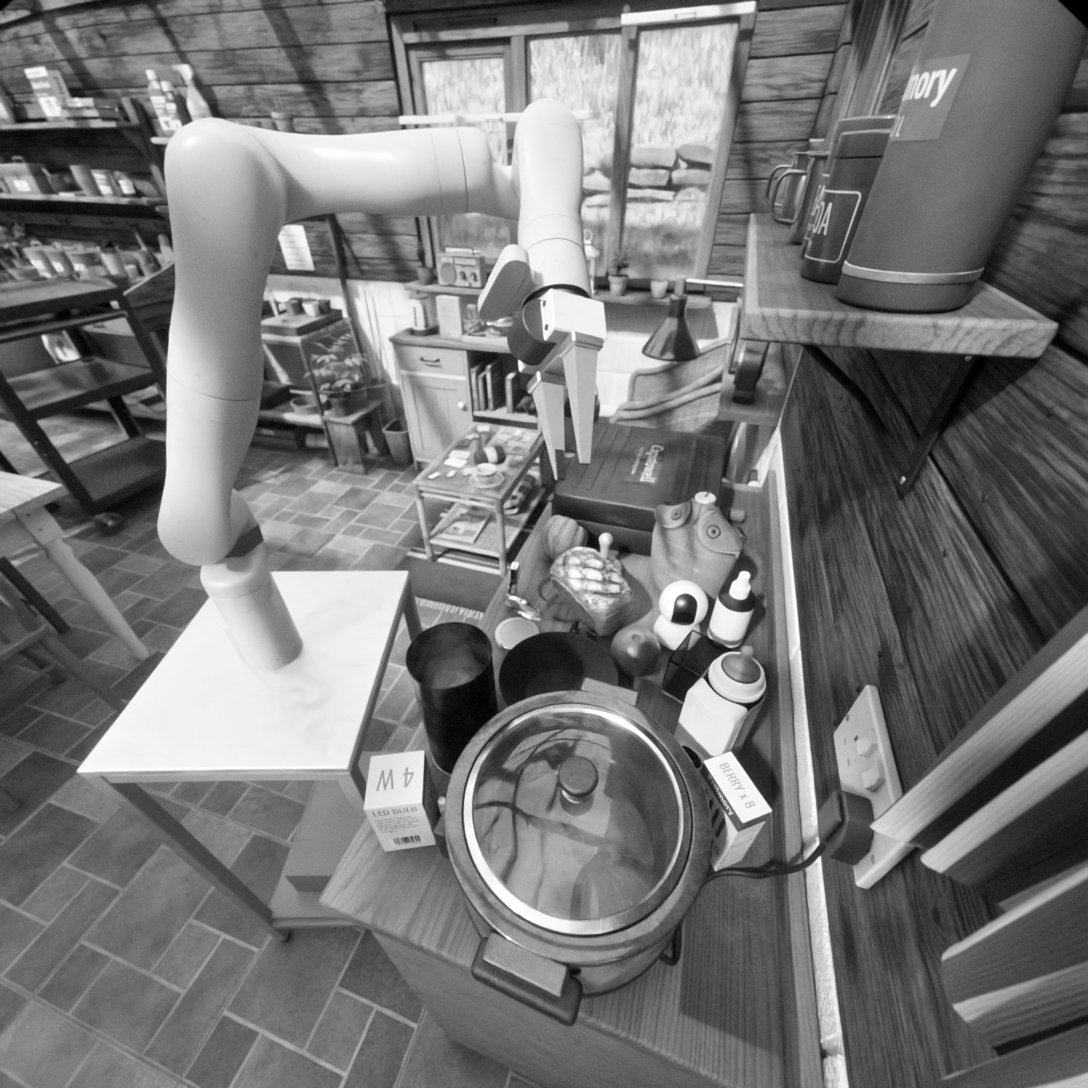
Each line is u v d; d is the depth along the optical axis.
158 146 2.864
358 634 0.926
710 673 0.599
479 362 2.735
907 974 0.349
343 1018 1.170
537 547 1.070
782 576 0.915
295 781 1.602
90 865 1.430
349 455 3.069
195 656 0.890
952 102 0.287
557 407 0.524
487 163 0.502
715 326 2.514
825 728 0.576
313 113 2.513
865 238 0.345
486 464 2.137
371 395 3.172
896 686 0.434
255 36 2.403
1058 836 0.195
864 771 0.436
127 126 2.713
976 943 0.207
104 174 2.912
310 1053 1.129
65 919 1.334
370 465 3.217
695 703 0.579
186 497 0.628
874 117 0.429
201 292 0.489
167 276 3.008
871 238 0.341
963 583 0.367
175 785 1.600
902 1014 0.348
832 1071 0.423
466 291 2.643
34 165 3.022
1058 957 0.181
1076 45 0.263
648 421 2.365
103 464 2.855
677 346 1.211
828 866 0.499
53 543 1.630
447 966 0.635
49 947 1.290
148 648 2.044
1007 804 0.202
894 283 0.339
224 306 0.501
